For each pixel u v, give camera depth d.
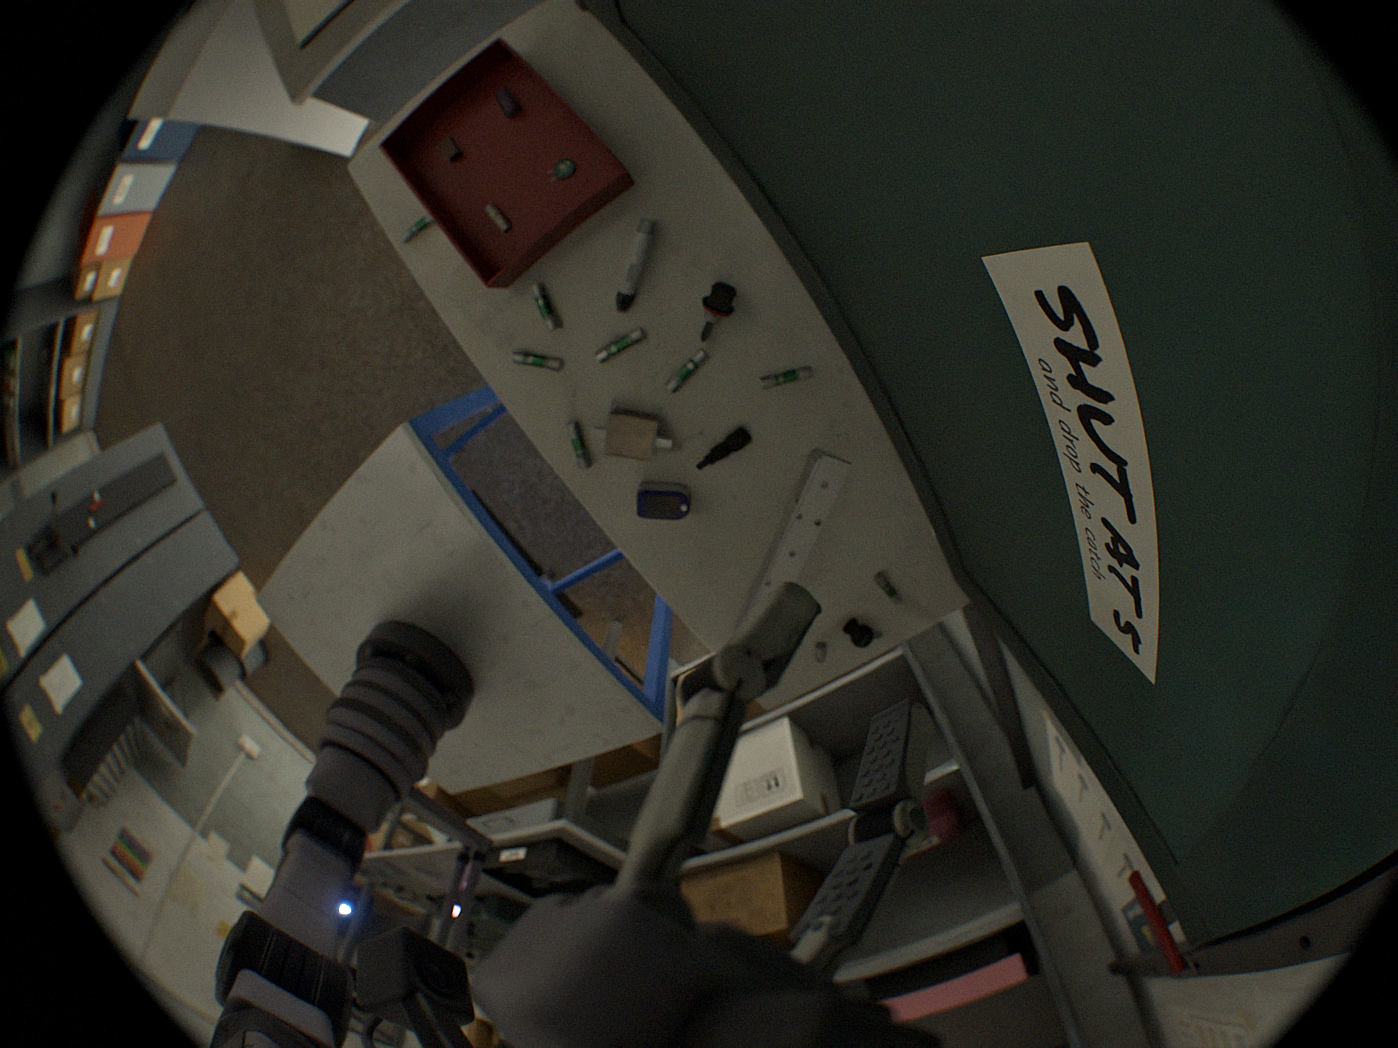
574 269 0.414
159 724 0.910
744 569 0.570
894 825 0.087
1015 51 0.056
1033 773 0.858
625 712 0.665
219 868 0.950
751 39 0.145
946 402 0.277
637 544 0.548
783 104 0.181
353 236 1.047
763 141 0.247
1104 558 0.169
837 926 0.062
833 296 0.373
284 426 1.293
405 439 0.470
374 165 0.323
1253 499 0.068
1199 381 0.073
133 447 0.929
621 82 0.326
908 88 0.100
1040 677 0.363
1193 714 0.123
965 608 0.621
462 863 0.511
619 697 0.651
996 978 0.441
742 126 0.256
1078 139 0.063
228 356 1.117
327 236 1.022
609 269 0.417
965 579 0.513
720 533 0.547
